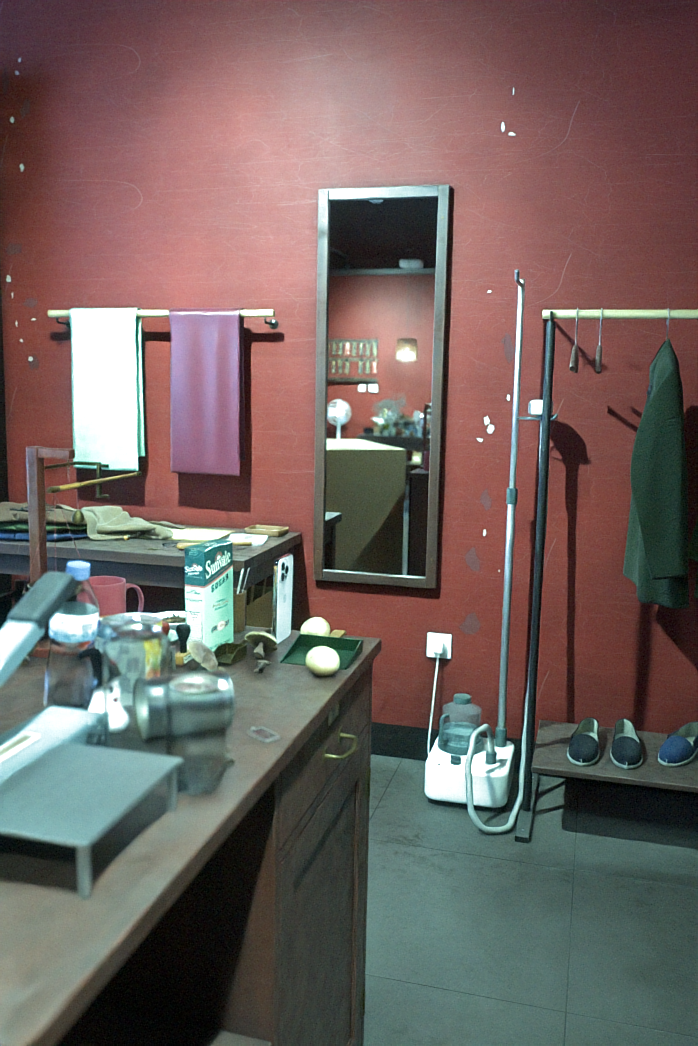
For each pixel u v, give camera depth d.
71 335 3.251
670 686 2.972
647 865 2.554
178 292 3.230
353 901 1.609
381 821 2.781
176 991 1.223
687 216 2.767
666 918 2.301
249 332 3.181
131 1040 1.191
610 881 2.468
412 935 2.211
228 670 1.429
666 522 2.347
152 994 1.234
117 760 0.953
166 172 3.180
